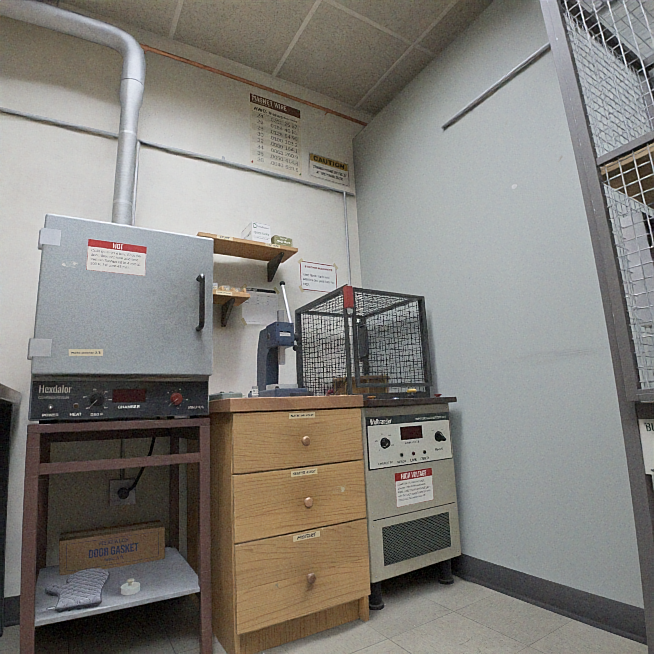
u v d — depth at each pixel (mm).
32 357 1126
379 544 1548
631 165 833
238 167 2286
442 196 2019
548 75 1554
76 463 1178
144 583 1326
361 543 1466
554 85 1531
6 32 1793
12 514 1512
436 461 1763
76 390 1211
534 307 1570
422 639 1301
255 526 1290
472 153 1868
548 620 1355
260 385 1947
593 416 1358
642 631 1171
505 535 1611
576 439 1402
